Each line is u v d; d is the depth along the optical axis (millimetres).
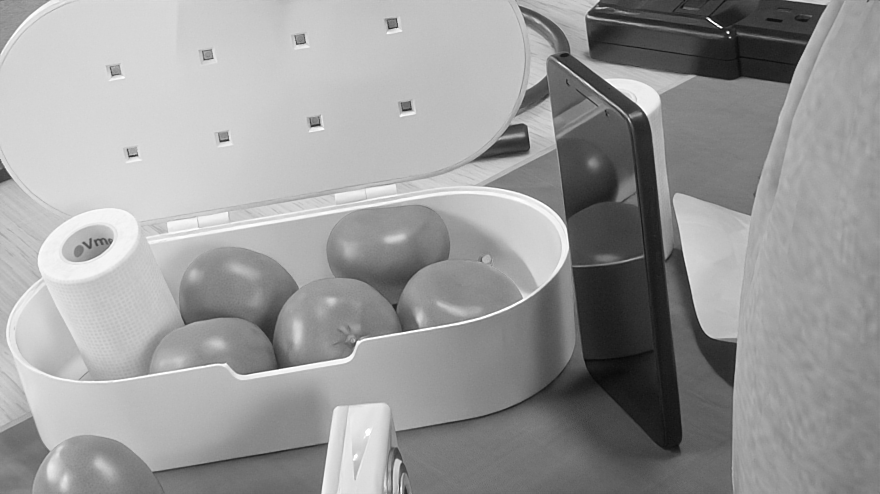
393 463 701
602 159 733
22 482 804
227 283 826
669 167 955
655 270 724
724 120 988
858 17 501
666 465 756
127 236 807
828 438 506
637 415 775
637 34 1043
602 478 755
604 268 762
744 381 538
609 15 1051
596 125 729
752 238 546
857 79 497
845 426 501
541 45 1094
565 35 1100
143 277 807
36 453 820
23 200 1020
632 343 758
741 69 1023
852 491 506
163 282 824
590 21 1056
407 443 792
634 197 716
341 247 858
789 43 1000
